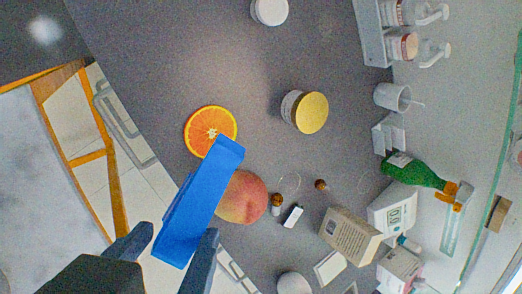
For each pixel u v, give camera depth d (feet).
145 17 0.904
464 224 1.968
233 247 1.531
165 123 1.088
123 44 0.896
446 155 1.801
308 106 1.286
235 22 1.103
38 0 2.523
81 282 0.274
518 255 1.586
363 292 2.968
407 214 2.246
